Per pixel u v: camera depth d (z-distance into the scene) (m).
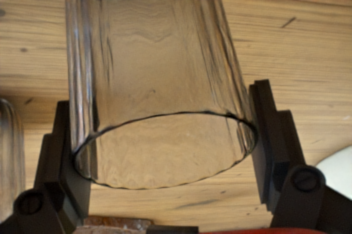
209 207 0.584
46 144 0.162
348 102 0.358
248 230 0.112
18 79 0.263
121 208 0.530
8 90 0.272
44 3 0.211
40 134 0.330
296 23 0.254
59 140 0.152
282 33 0.260
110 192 0.472
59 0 0.211
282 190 0.131
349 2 0.244
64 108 0.161
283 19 0.249
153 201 0.524
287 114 0.156
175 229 0.111
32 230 0.133
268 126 0.144
